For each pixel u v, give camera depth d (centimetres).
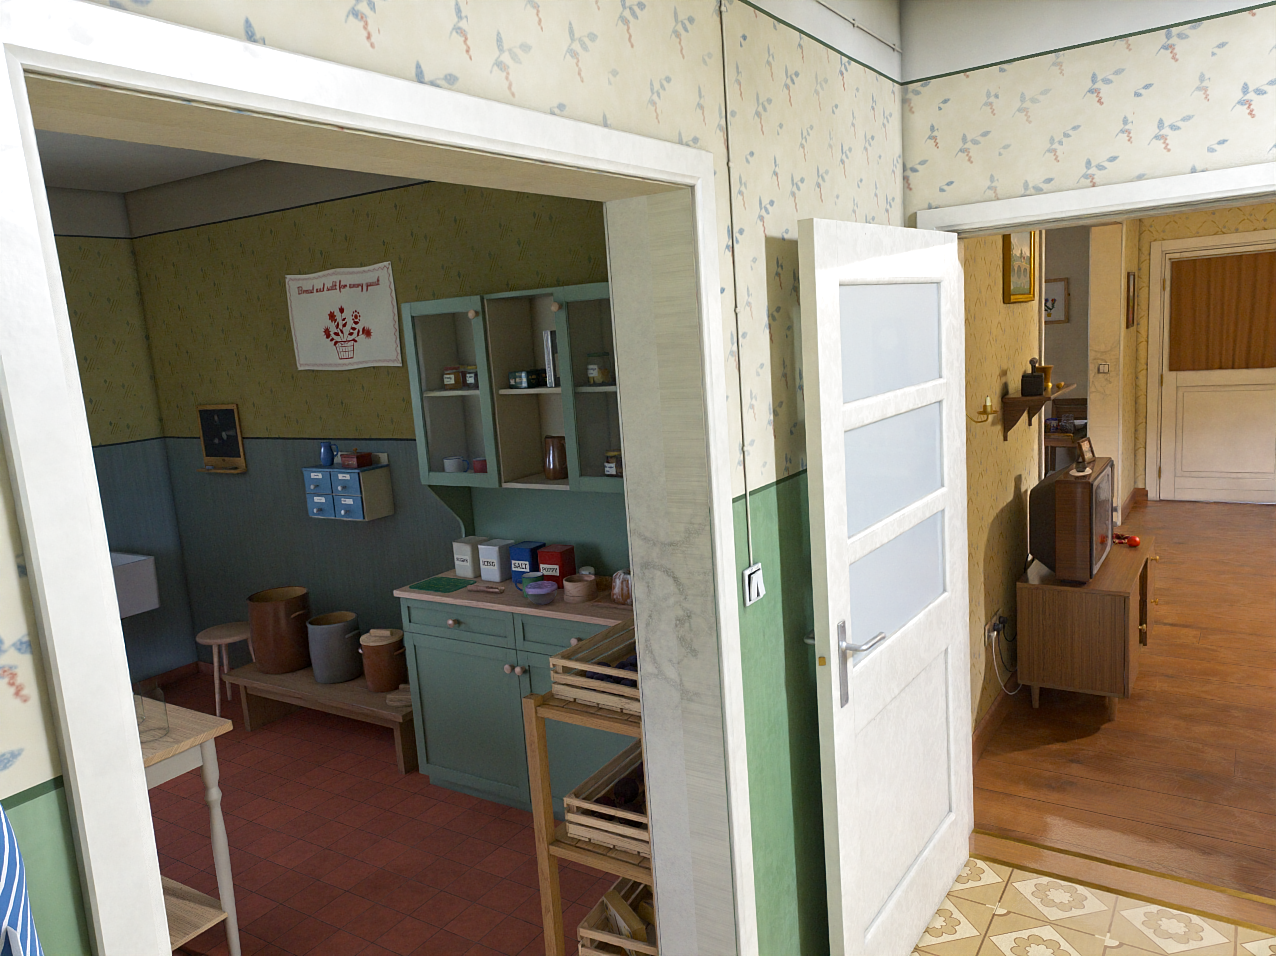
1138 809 342.7
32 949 82.2
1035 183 272.2
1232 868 305.9
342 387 450.0
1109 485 440.3
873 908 253.5
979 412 355.7
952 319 284.5
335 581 478.5
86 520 90.3
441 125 127.0
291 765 427.5
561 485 351.4
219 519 524.1
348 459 436.0
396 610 456.9
